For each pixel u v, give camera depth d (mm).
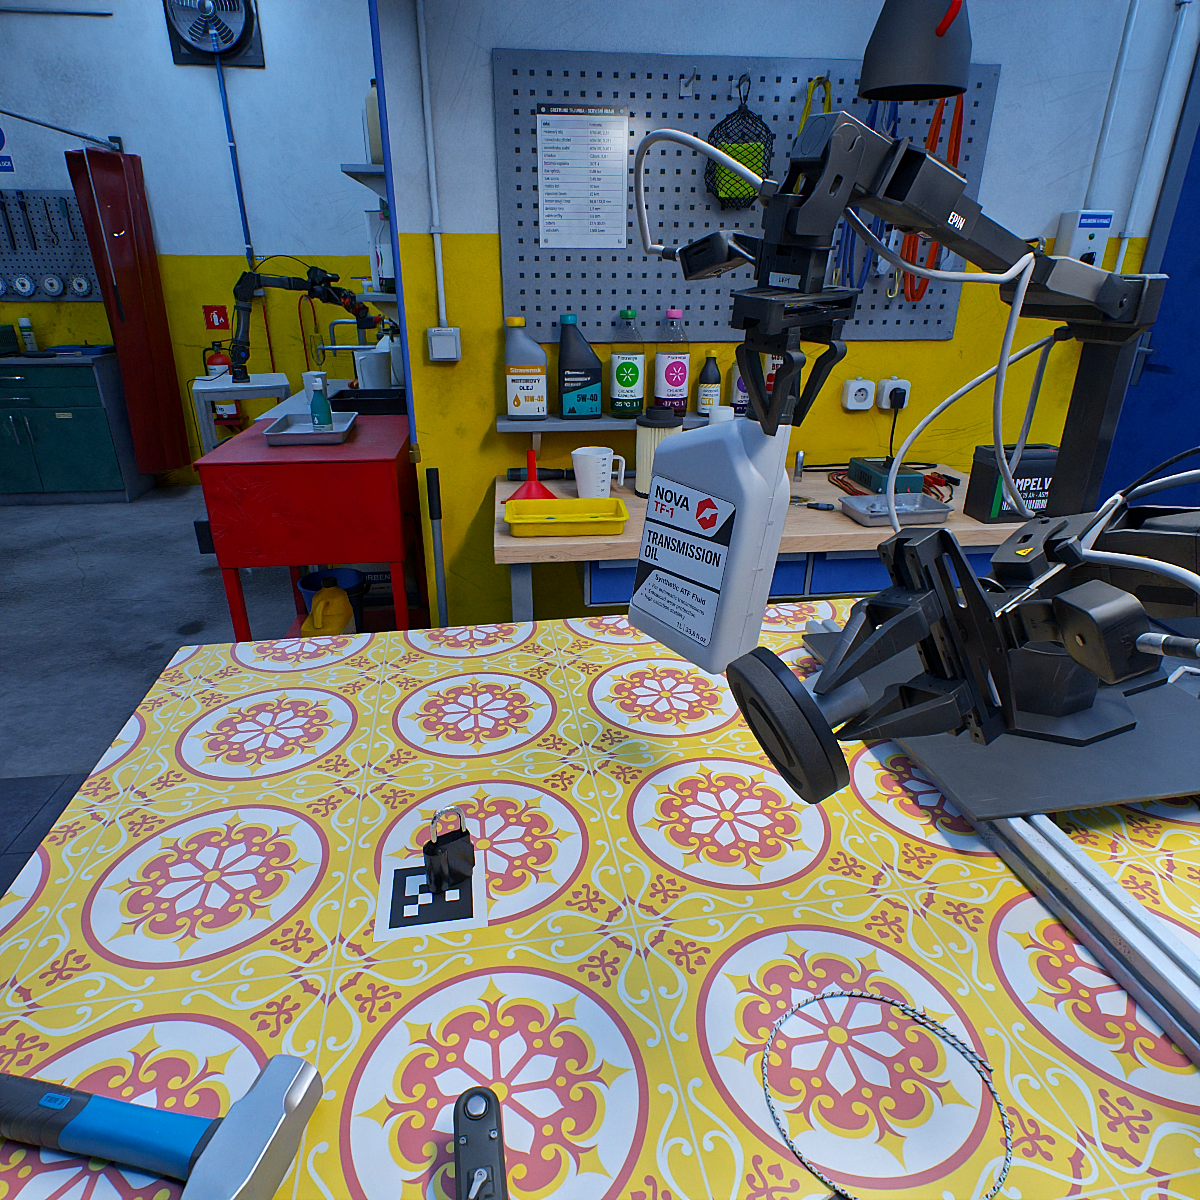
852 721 499
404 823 747
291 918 638
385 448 2234
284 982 580
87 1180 454
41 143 4479
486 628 1152
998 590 508
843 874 685
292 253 4850
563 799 781
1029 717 822
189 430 5201
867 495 1760
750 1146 473
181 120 4511
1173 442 3151
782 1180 455
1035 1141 476
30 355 4531
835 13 1745
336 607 2460
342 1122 485
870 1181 455
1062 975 587
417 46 1682
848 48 1775
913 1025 548
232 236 4776
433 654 1074
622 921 635
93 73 4377
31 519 4607
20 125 4434
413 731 895
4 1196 446
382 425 2560
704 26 1727
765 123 1804
